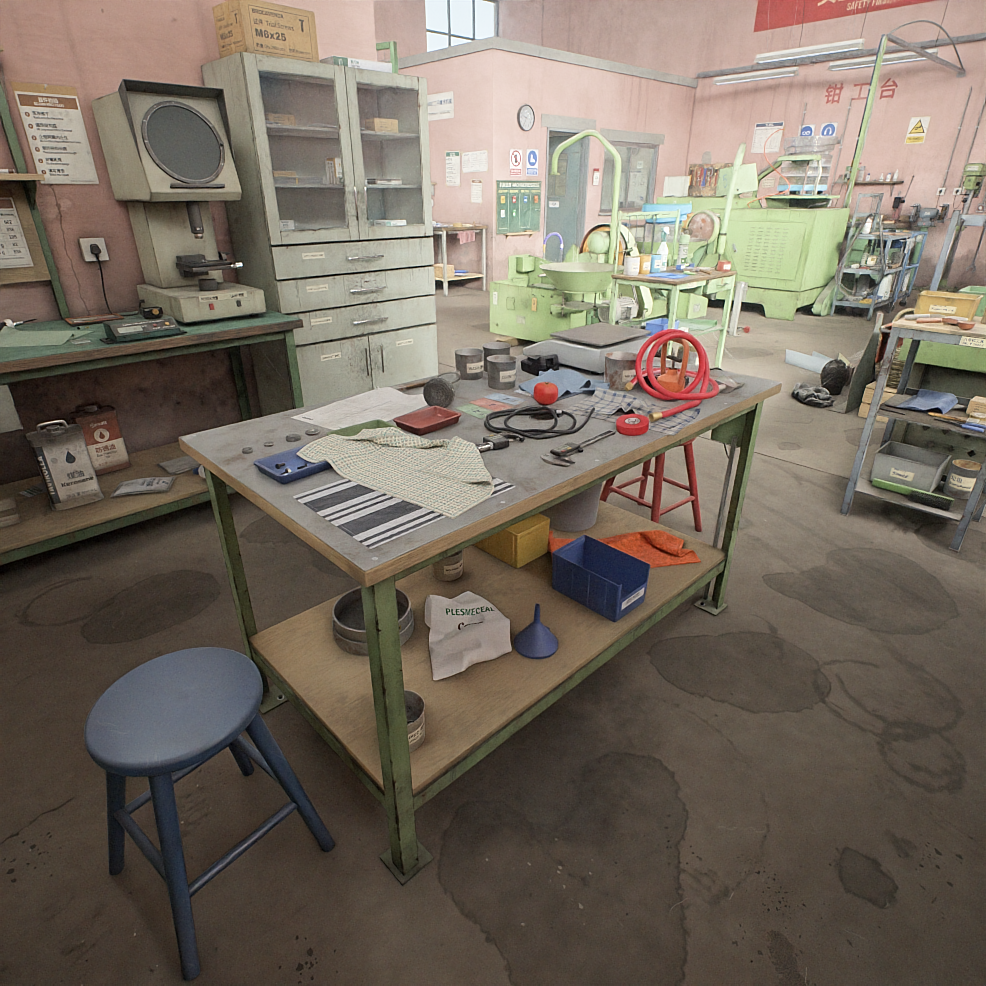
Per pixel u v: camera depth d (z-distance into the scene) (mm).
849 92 8847
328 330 2943
